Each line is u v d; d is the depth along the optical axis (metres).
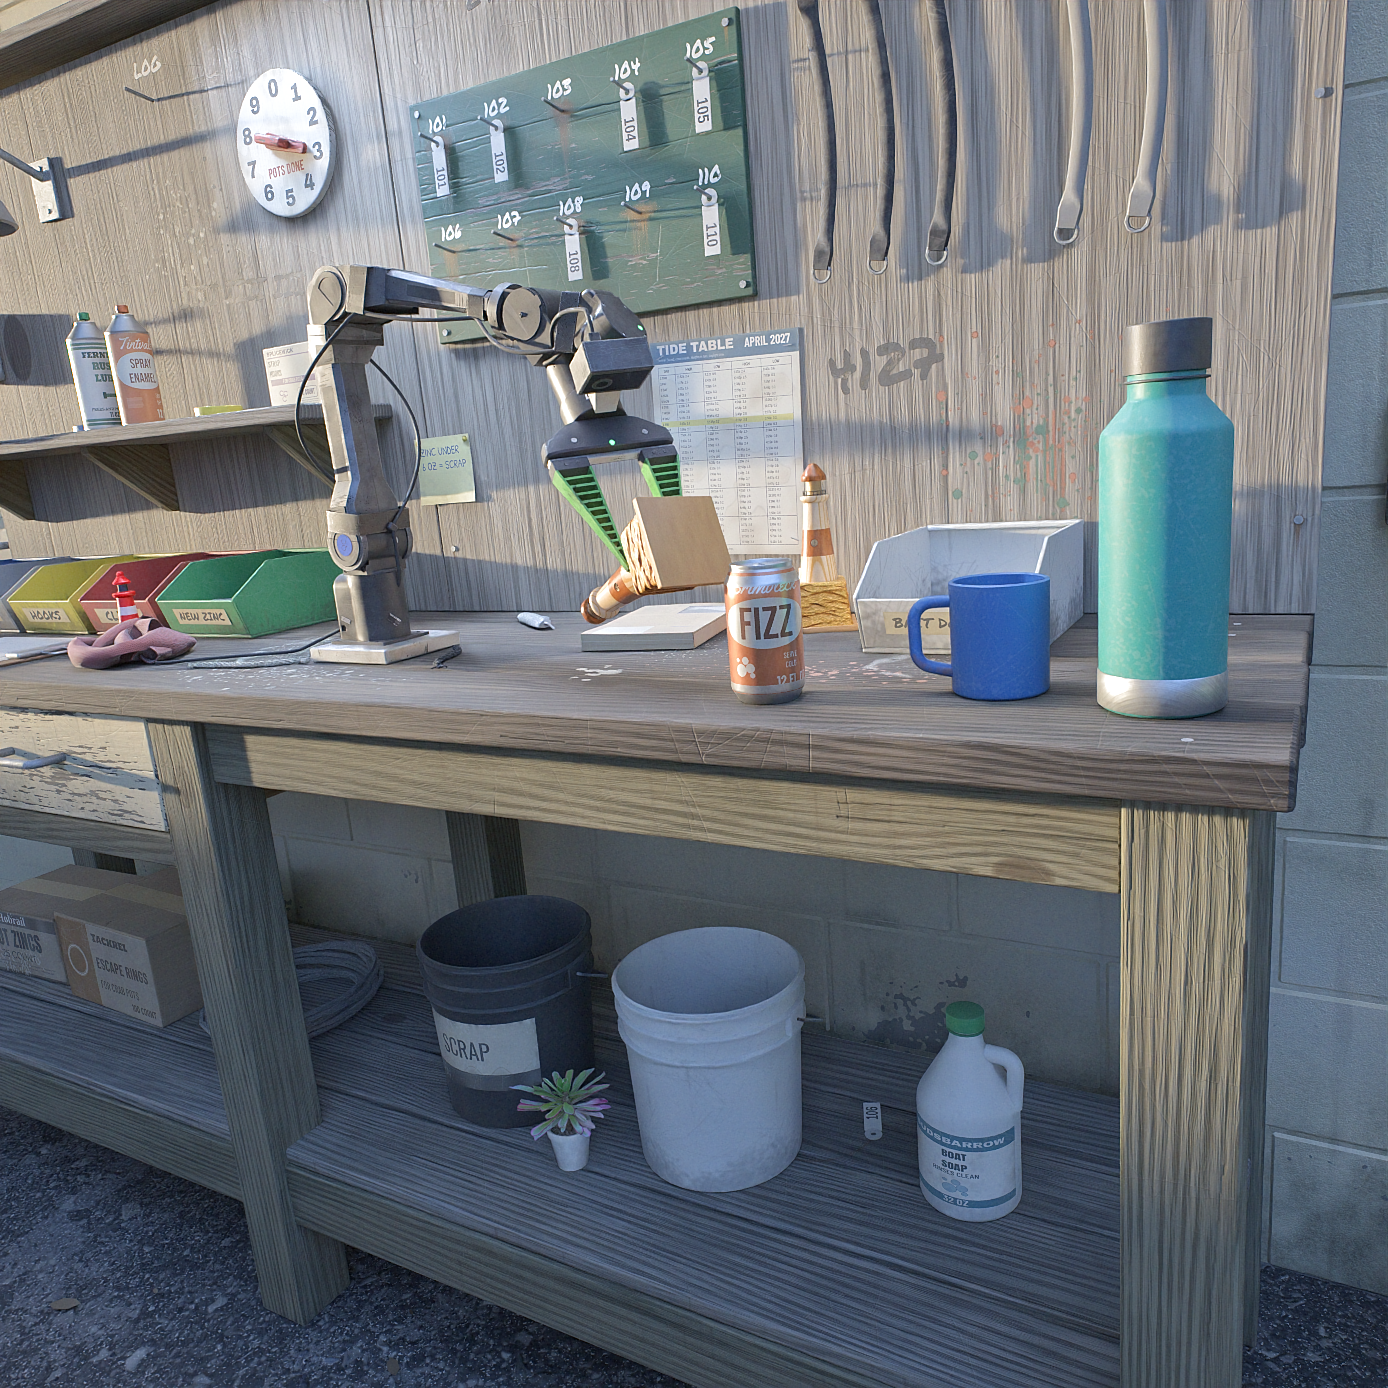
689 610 1.383
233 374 1.832
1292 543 1.127
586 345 0.998
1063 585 1.130
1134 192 1.100
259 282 1.753
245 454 1.864
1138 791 0.737
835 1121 1.397
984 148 1.182
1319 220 1.053
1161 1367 0.864
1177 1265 0.837
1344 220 1.145
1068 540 1.143
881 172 1.219
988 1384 0.999
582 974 1.428
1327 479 1.206
